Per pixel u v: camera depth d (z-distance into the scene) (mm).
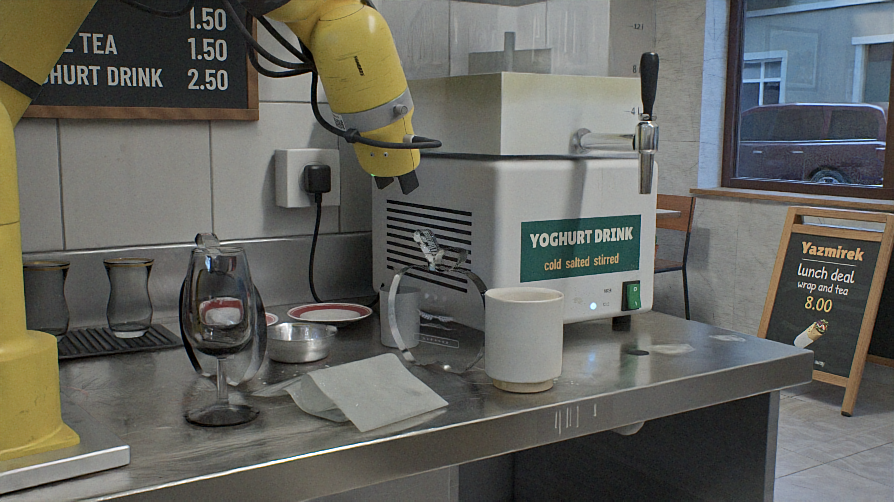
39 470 654
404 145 798
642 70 1009
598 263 1149
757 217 4641
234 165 1277
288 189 1271
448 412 834
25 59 774
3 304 675
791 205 4462
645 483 1307
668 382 944
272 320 1154
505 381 890
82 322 1174
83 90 1146
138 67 1178
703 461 1209
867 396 3902
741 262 4749
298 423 800
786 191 4702
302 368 981
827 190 4496
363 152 861
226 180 1273
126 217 1206
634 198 1169
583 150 1115
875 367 4129
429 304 976
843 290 3757
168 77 1201
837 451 3234
